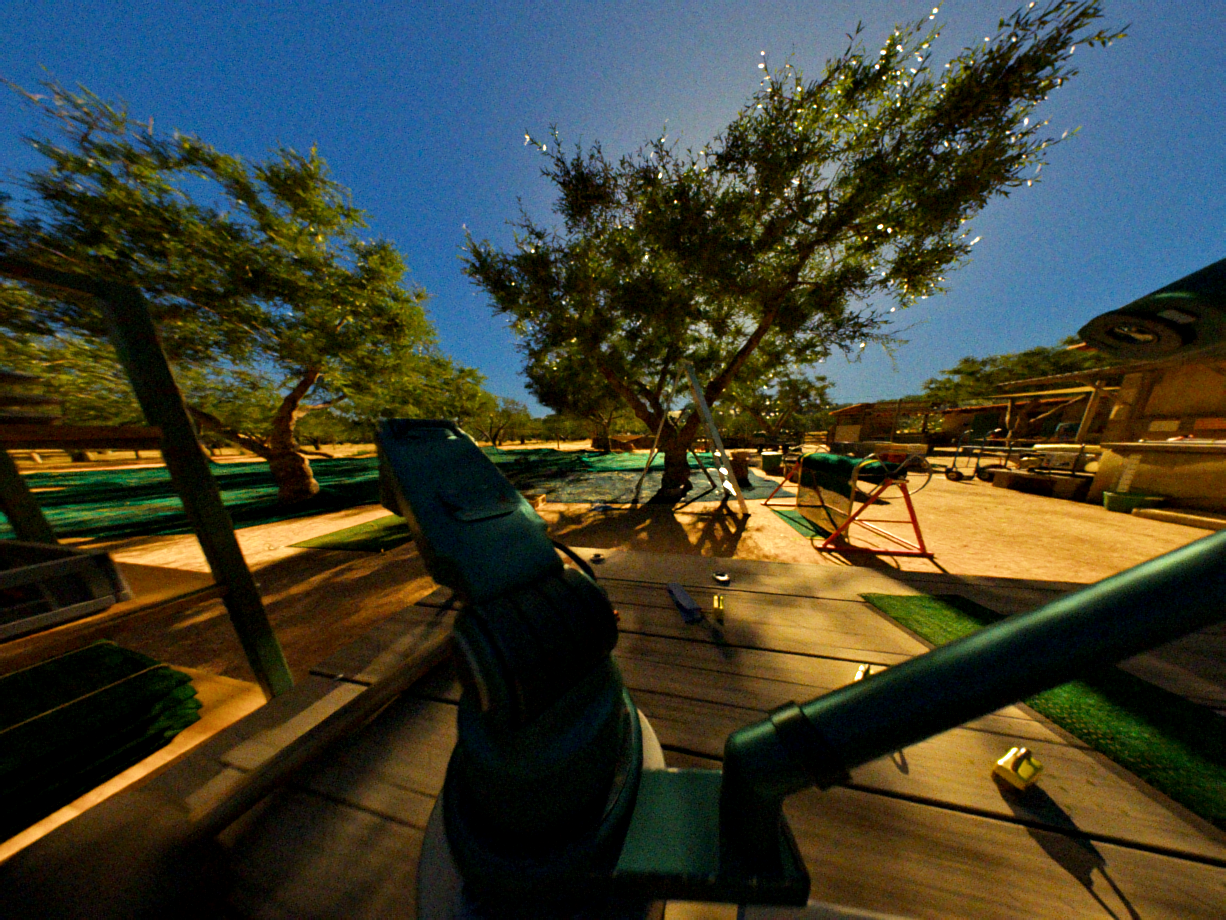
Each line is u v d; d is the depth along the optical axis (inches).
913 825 6.91
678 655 12.35
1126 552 75.50
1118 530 91.67
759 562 21.09
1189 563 4.59
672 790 5.68
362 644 13.35
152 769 16.59
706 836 5.02
